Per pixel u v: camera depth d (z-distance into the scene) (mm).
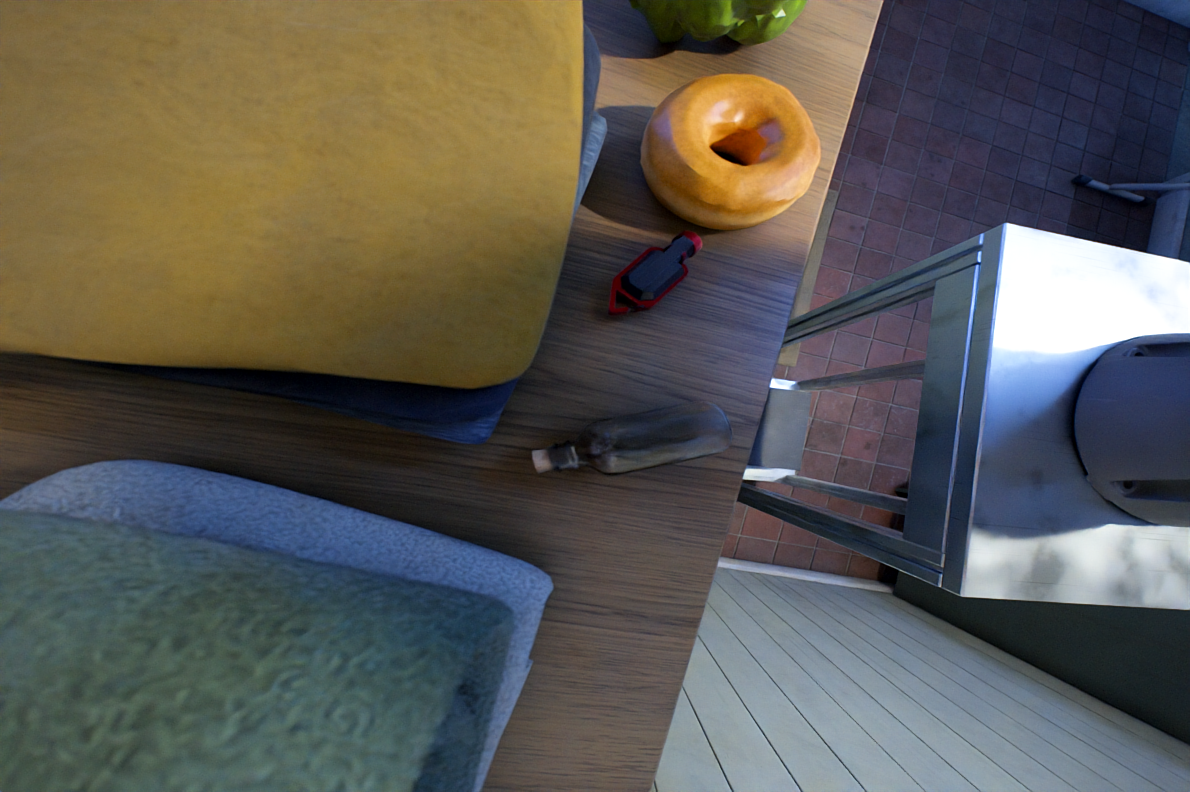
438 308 116
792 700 509
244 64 119
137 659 65
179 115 116
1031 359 288
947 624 942
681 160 164
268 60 120
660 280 178
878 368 786
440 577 136
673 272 179
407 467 174
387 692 70
